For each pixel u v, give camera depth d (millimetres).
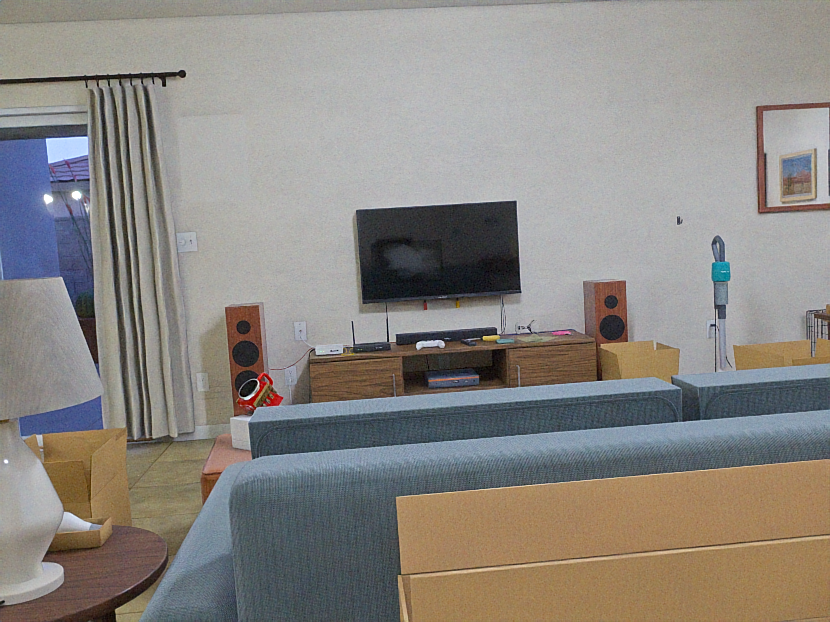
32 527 1292
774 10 4748
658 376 4062
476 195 4695
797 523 1029
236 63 4509
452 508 1000
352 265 4670
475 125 4657
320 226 4633
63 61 4428
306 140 4581
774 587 803
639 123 4740
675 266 4840
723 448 1171
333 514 1116
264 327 4494
